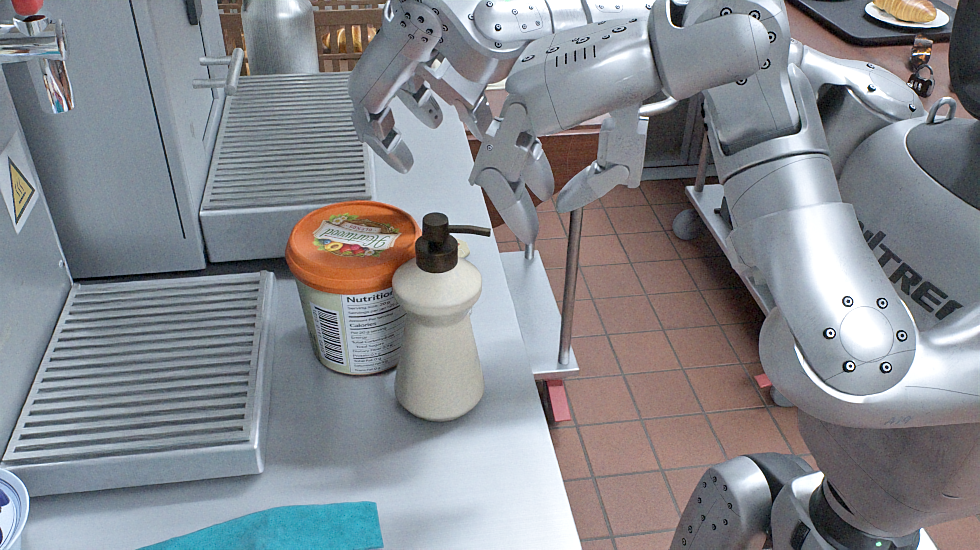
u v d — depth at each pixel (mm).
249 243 830
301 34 1102
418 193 977
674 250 2493
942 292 552
